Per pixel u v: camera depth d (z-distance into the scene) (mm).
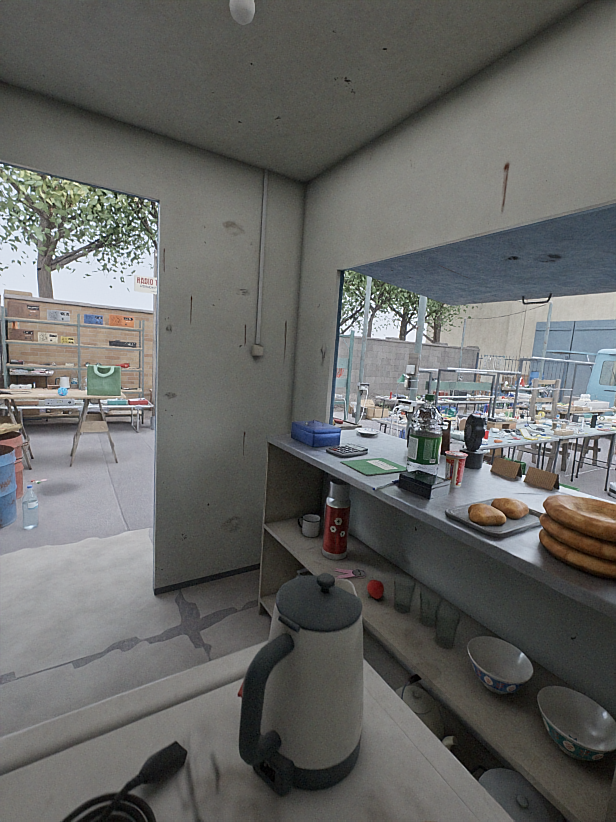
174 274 1914
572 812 760
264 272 2154
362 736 520
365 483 1259
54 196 6979
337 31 1154
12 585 2113
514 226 1198
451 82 1331
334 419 2364
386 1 1047
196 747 491
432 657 1135
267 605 1937
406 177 1553
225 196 1984
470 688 1035
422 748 509
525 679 1010
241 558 2356
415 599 1406
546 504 886
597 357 8344
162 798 433
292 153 1877
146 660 1674
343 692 449
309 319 2188
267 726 467
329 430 1718
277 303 2223
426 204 1470
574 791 798
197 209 1923
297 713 443
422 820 429
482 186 1272
